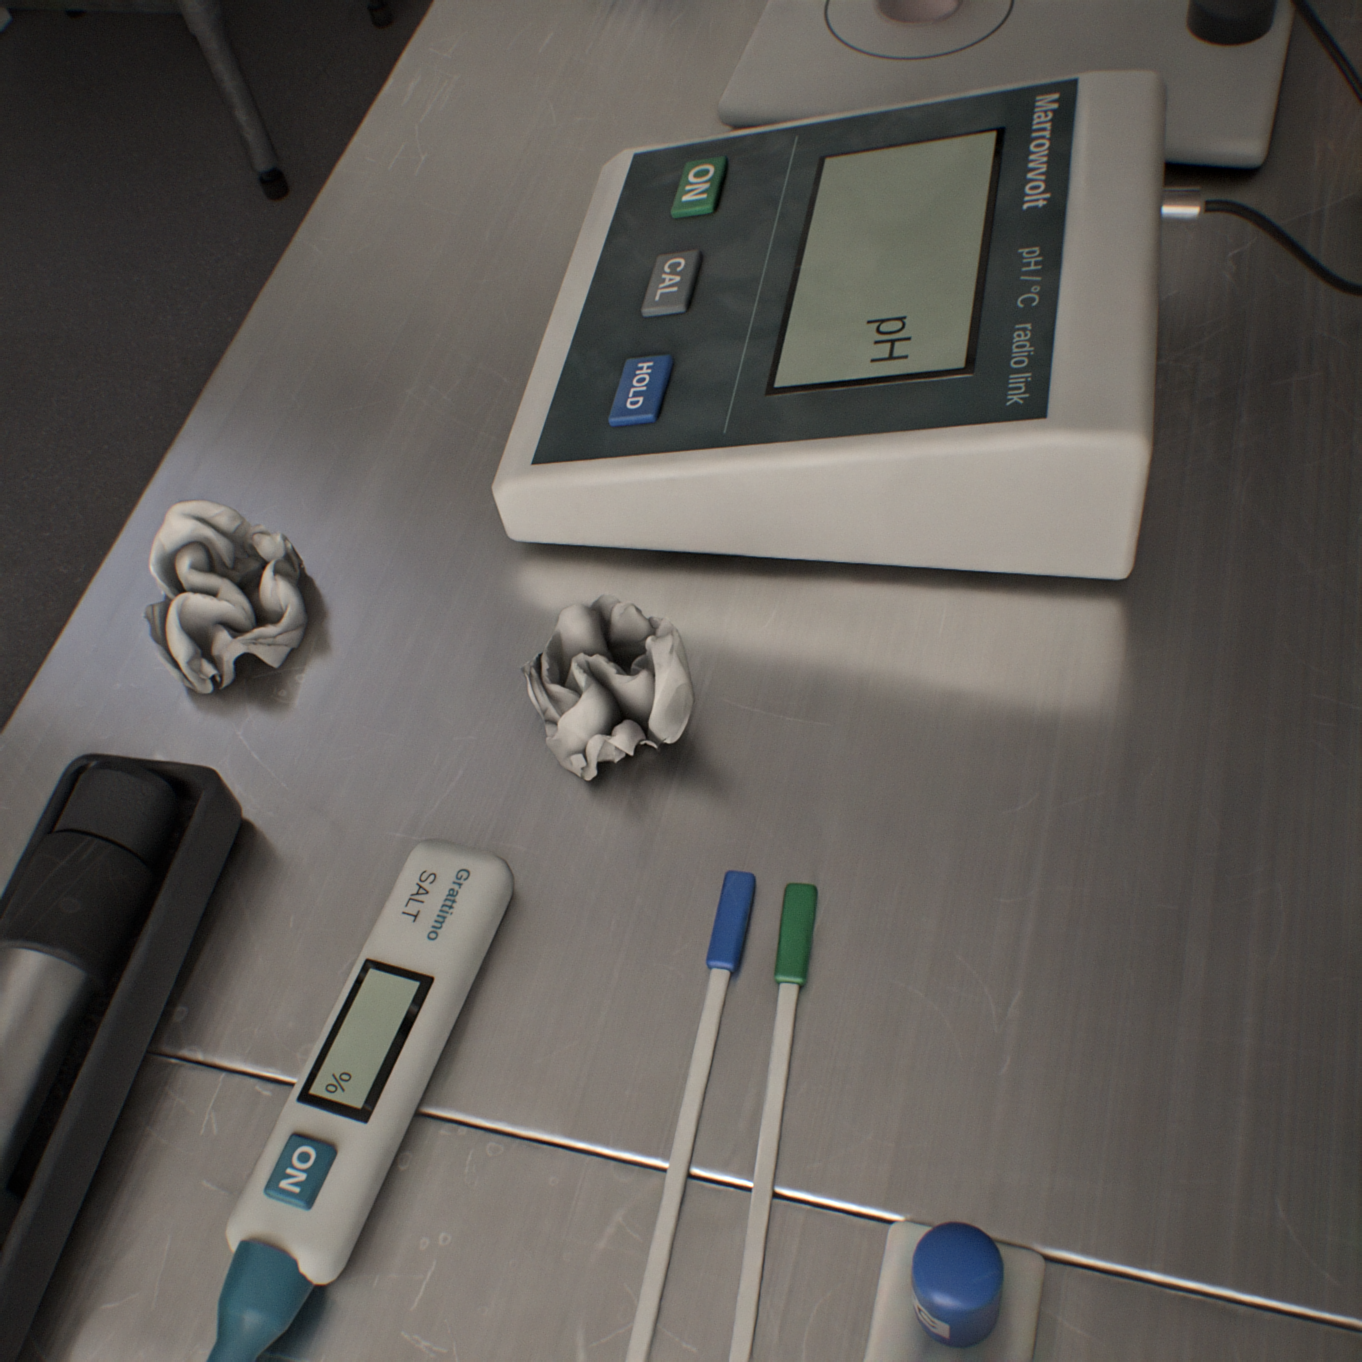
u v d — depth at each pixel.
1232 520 0.484
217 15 1.939
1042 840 0.430
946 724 0.456
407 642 0.502
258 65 2.361
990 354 0.451
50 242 2.179
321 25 2.400
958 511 0.458
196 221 2.159
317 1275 0.376
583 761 0.449
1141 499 0.441
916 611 0.481
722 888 0.431
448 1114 0.410
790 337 0.483
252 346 0.596
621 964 0.427
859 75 0.613
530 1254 0.385
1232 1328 0.354
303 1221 0.378
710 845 0.444
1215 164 0.568
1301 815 0.424
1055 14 0.618
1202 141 0.564
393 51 2.331
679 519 0.486
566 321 0.528
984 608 0.478
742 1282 0.372
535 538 0.508
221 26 1.950
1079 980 0.406
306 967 0.440
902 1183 0.383
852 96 0.606
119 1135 0.419
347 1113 0.391
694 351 0.496
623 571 0.506
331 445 0.559
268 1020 0.432
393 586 0.517
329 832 0.465
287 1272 0.372
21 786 0.491
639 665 0.469
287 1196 0.378
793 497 0.467
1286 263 0.544
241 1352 0.367
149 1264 0.397
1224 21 0.584
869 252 0.495
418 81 0.682
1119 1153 0.379
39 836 0.449
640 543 0.500
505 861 0.436
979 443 0.435
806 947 0.417
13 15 2.548
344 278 0.612
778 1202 0.384
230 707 0.497
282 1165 0.383
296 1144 0.386
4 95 2.413
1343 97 0.590
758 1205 0.381
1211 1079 0.386
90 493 1.878
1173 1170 0.375
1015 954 0.412
